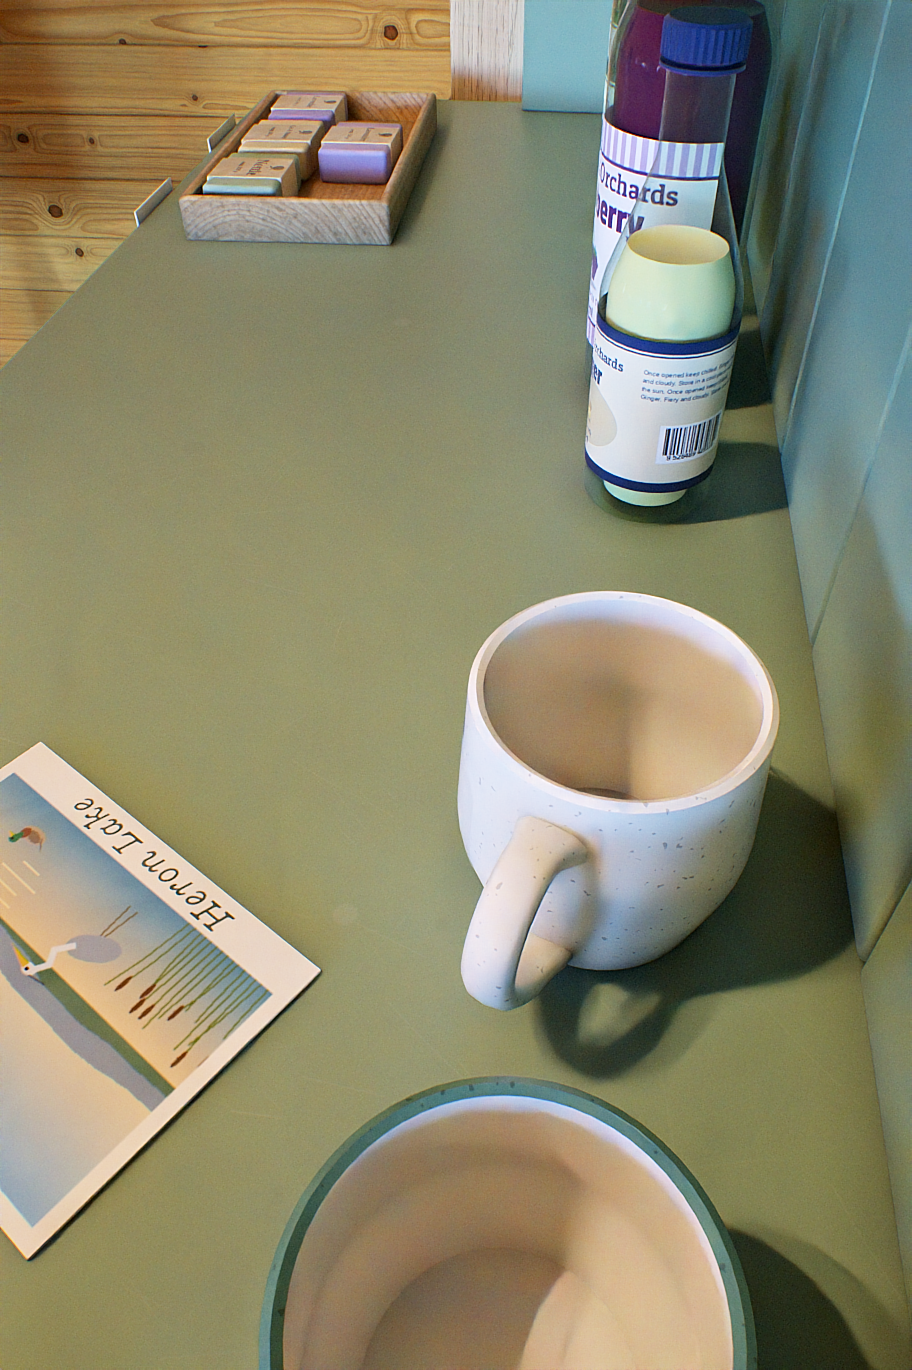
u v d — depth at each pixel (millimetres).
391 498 484
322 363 580
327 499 483
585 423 531
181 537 463
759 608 425
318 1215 179
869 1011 290
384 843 341
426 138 829
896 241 332
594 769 346
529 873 238
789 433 485
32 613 426
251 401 550
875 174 365
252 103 1709
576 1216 233
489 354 586
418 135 788
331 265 678
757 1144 269
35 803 351
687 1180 179
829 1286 245
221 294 648
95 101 1739
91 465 507
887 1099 268
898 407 315
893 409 320
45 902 322
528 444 517
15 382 568
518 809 255
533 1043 290
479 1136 210
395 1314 236
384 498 484
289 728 378
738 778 245
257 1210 258
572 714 333
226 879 331
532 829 248
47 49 1688
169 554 454
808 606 414
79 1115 274
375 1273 230
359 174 759
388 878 331
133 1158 268
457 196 769
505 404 545
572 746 341
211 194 702
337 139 765
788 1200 259
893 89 350
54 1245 252
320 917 320
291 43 1635
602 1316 236
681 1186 179
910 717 279
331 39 1623
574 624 301
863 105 392
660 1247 209
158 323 619
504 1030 293
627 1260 226
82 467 505
